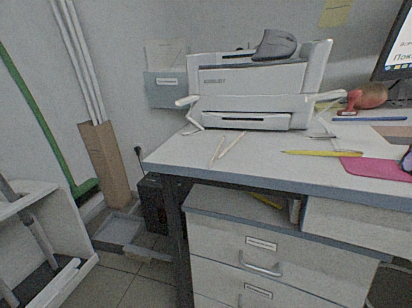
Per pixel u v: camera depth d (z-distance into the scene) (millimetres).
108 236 1207
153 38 946
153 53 967
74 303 935
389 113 639
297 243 477
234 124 580
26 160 984
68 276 978
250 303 633
